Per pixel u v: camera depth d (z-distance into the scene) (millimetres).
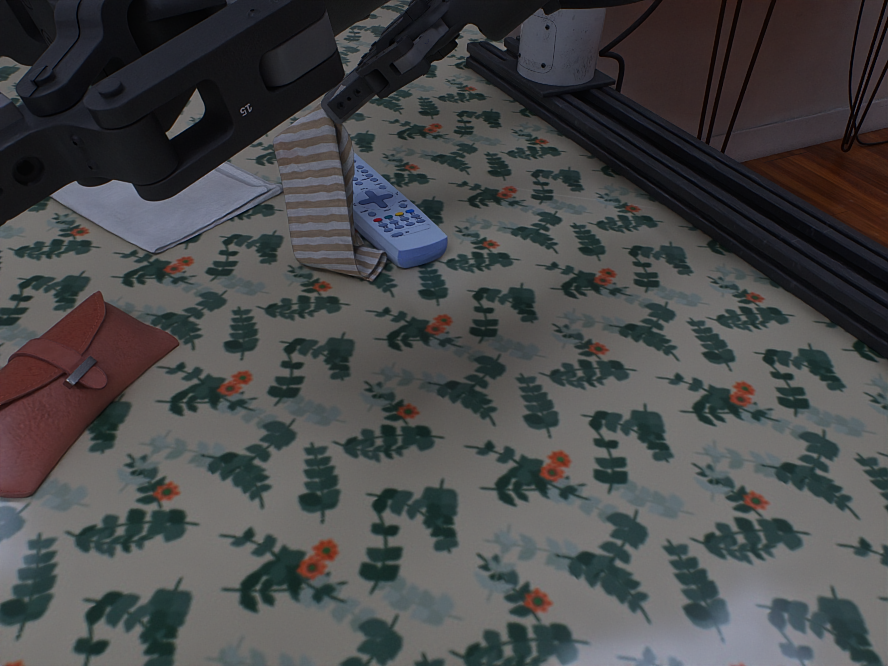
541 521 474
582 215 760
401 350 591
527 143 878
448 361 584
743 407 560
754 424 547
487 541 461
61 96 168
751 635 423
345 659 402
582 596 436
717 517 483
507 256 698
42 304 615
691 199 745
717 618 430
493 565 448
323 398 548
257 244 695
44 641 403
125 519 462
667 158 795
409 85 993
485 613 425
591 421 542
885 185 2451
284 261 676
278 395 548
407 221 694
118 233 688
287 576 437
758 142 2518
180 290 637
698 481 504
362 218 696
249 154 827
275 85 185
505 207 766
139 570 436
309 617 419
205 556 445
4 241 680
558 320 629
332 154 605
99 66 177
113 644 403
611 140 826
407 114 924
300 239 645
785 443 534
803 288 659
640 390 569
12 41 229
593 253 708
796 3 2264
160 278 649
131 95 160
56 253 670
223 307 623
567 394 562
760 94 2414
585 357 595
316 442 515
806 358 606
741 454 525
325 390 554
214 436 516
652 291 666
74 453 499
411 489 488
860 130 2728
